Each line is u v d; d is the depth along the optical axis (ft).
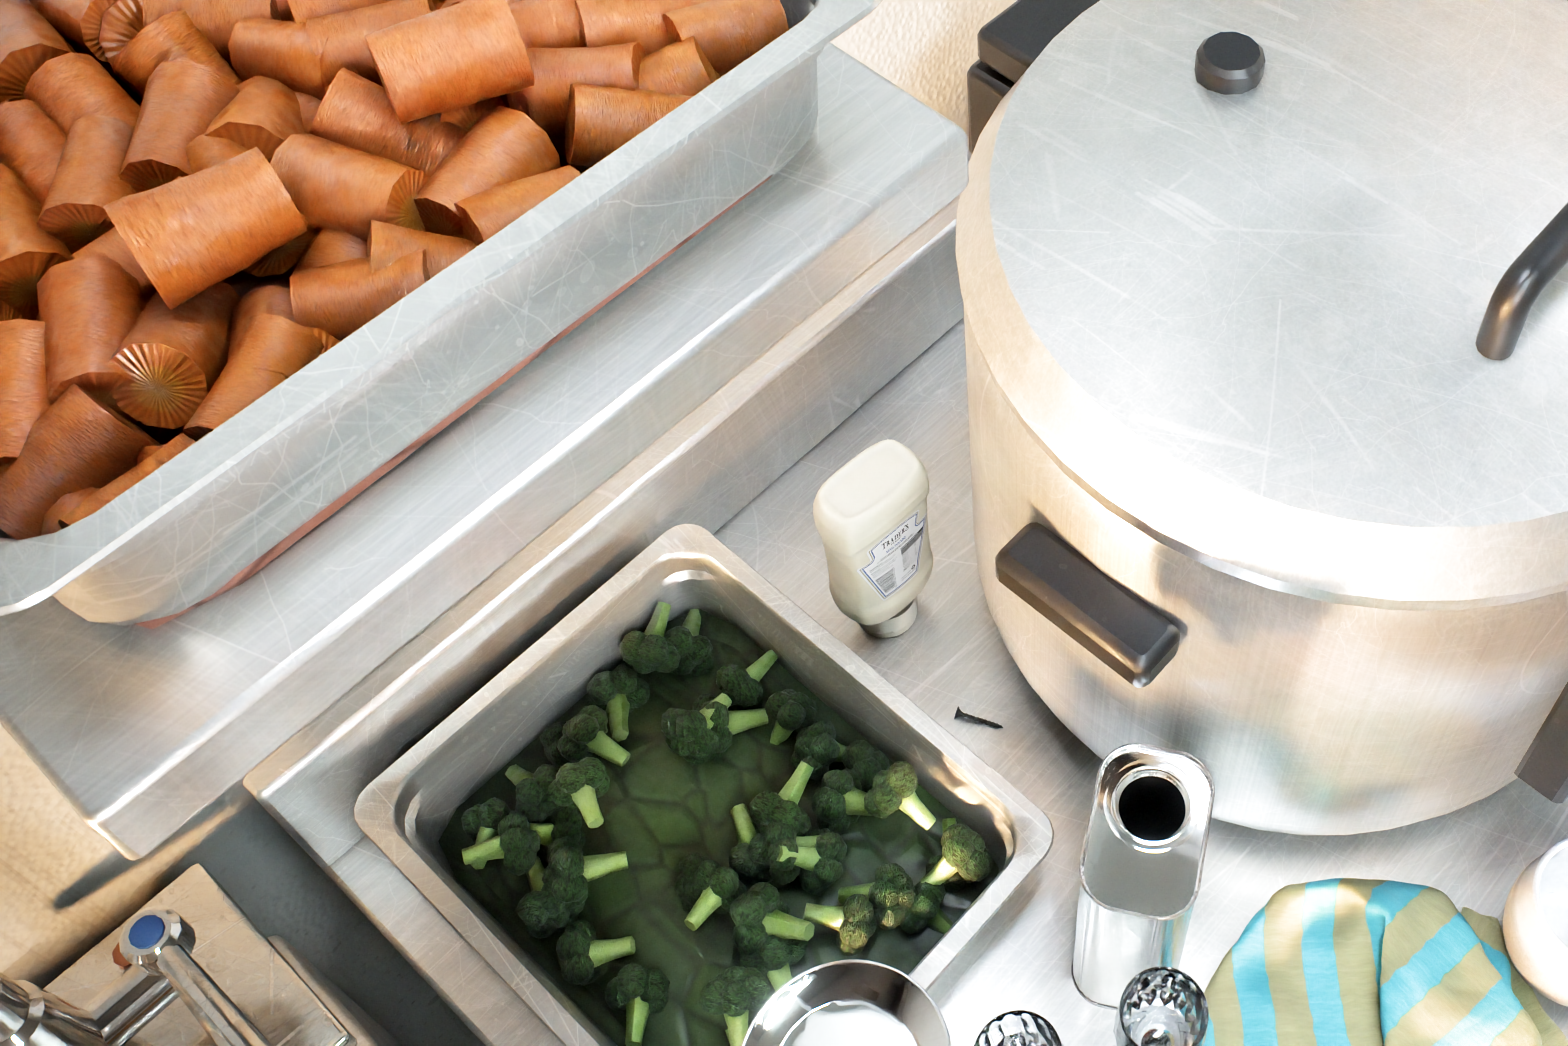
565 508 1.633
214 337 1.484
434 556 1.513
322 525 1.521
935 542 3.493
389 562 1.500
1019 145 2.604
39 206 1.552
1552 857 2.931
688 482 3.288
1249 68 2.590
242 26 1.660
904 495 2.997
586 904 2.981
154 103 1.569
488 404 1.607
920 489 3.037
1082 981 2.886
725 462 3.358
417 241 1.523
